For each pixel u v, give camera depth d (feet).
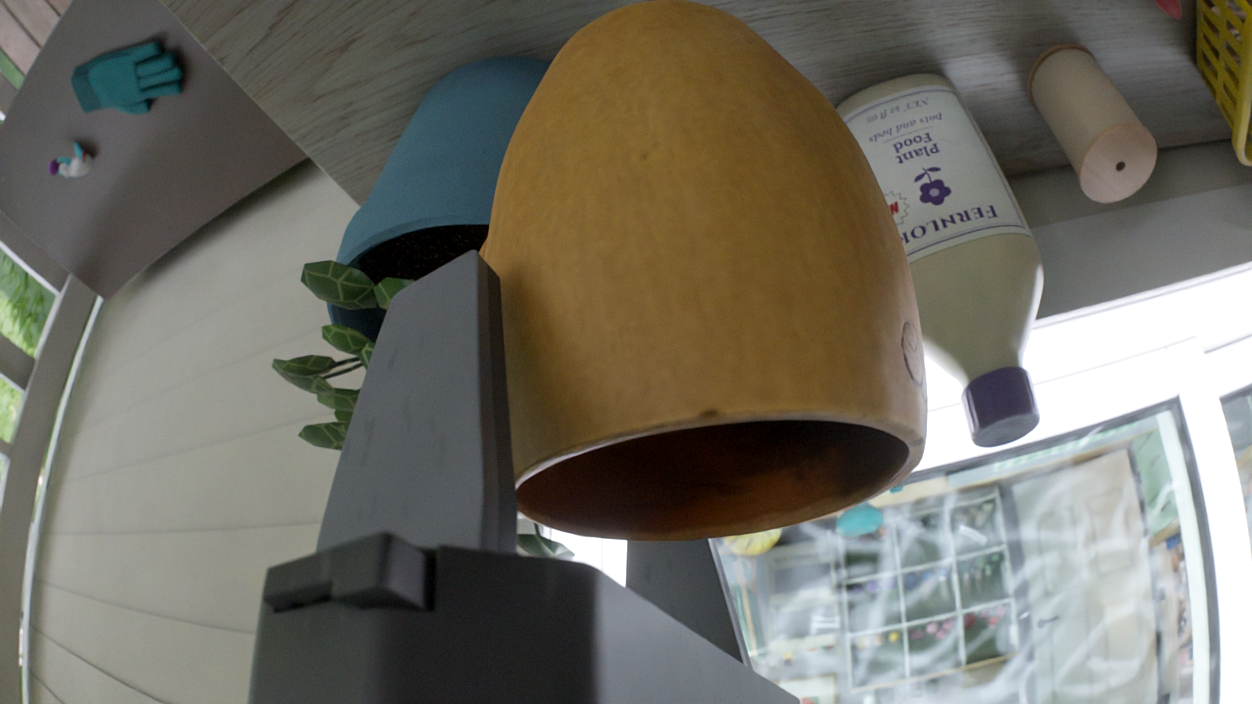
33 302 6.100
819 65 1.192
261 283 2.758
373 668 0.181
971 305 0.939
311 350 2.286
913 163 1.078
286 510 1.972
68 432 3.491
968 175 1.009
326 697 0.181
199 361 2.729
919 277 0.995
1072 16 0.960
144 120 2.376
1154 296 1.148
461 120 1.031
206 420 2.457
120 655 2.079
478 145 0.977
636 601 0.249
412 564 0.204
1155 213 1.189
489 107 1.050
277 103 1.226
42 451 3.223
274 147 2.676
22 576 2.731
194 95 2.325
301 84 1.192
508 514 0.264
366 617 0.195
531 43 1.163
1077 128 0.992
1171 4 0.760
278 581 0.213
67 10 1.665
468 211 0.880
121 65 1.999
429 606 0.203
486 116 1.031
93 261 3.213
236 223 3.250
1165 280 1.116
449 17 1.097
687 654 0.273
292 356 2.328
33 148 2.291
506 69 1.141
